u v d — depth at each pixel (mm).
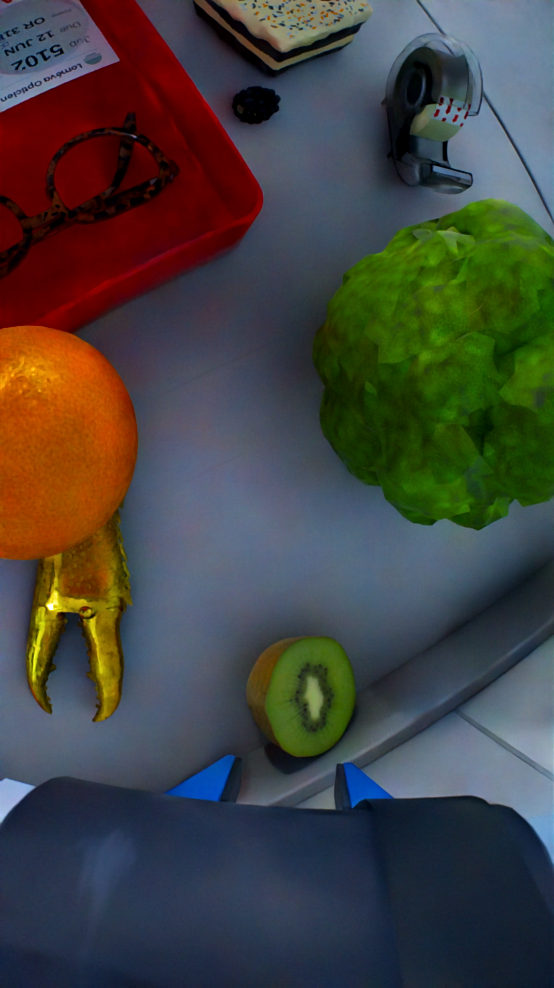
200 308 262
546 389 153
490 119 302
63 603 230
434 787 204
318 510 281
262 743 279
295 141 270
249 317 268
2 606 244
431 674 274
